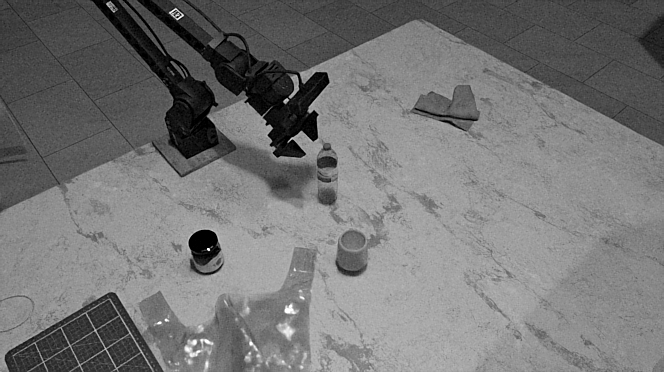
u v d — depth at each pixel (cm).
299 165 130.8
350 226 117.0
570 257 111.3
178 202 121.7
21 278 106.7
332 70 160.6
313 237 114.7
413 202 122.2
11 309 101.7
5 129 245.7
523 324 100.1
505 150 135.2
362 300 103.6
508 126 142.1
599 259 111.0
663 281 107.2
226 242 113.6
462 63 163.9
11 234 114.7
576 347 96.9
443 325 99.9
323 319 100.6
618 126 142.4
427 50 169.1
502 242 114.0
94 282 106.1
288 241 113.9
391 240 114.2
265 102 107.0
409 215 119.4
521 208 121.1
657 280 107.4
